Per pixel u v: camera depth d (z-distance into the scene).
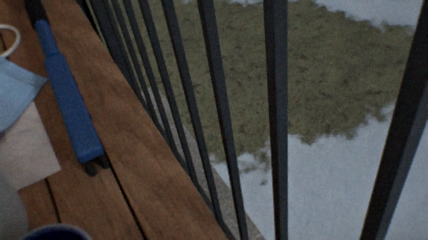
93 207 0.474
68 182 0.504
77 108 0.525
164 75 0.688
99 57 0.674
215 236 0.430
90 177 0.505
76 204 0.480
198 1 0.371
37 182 0.510
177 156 1.009
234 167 0.548
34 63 0.685
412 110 0.186
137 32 0.744
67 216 0.470
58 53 0.618
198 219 0.446
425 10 0.156
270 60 0.293
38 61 0.688
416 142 0.206
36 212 0.479
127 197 0.479
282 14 0.265
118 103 0.591
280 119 0.334
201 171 1.187
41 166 0.526
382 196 0.240
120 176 0.500
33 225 0.467
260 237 1.024
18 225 0.424
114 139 0.544
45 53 0.619
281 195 0.415
